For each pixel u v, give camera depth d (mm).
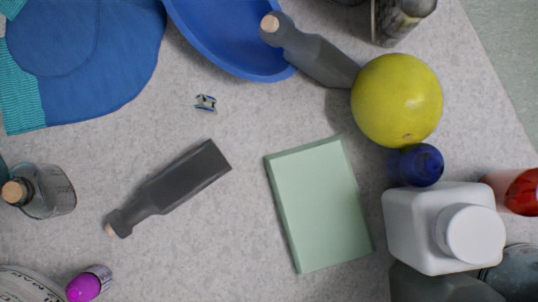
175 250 489
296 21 497
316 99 495
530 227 493
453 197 386
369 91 437
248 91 494
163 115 493
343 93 495
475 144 495
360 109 445
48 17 491
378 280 490
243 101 494
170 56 495
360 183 493
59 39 489
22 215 489
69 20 488
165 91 494
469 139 495
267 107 494
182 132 493
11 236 489
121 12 480
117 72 491
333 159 478
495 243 355
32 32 490
